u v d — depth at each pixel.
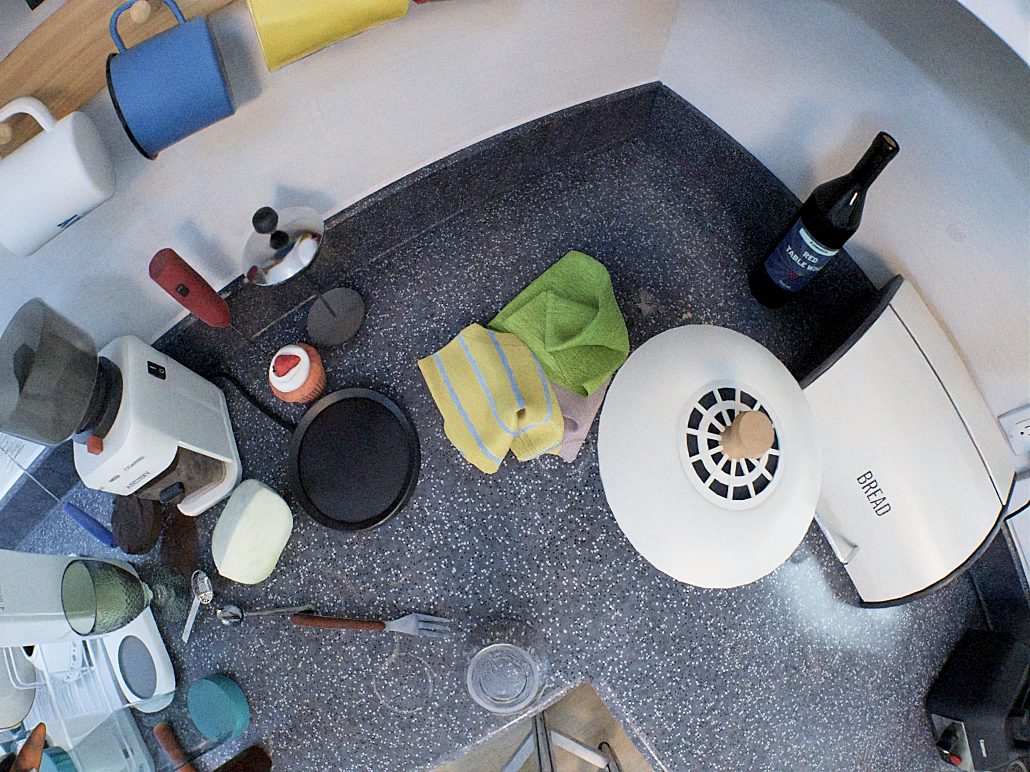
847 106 0.335
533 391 0.435
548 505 0.441
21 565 0.217
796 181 0.472
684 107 0.557
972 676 0.246
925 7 0.175
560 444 0.443
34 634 0.205
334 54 0.309
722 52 0.447
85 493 0.433
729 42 0.425
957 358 0.310
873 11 0.230
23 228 0.149
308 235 0.353
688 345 0.282
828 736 0.309
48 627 0.220
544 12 0.387
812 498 0.243
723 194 0.597
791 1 0.307
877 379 0.329
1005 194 0.201
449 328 0.521
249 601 0.396
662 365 0.276
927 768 0.246
